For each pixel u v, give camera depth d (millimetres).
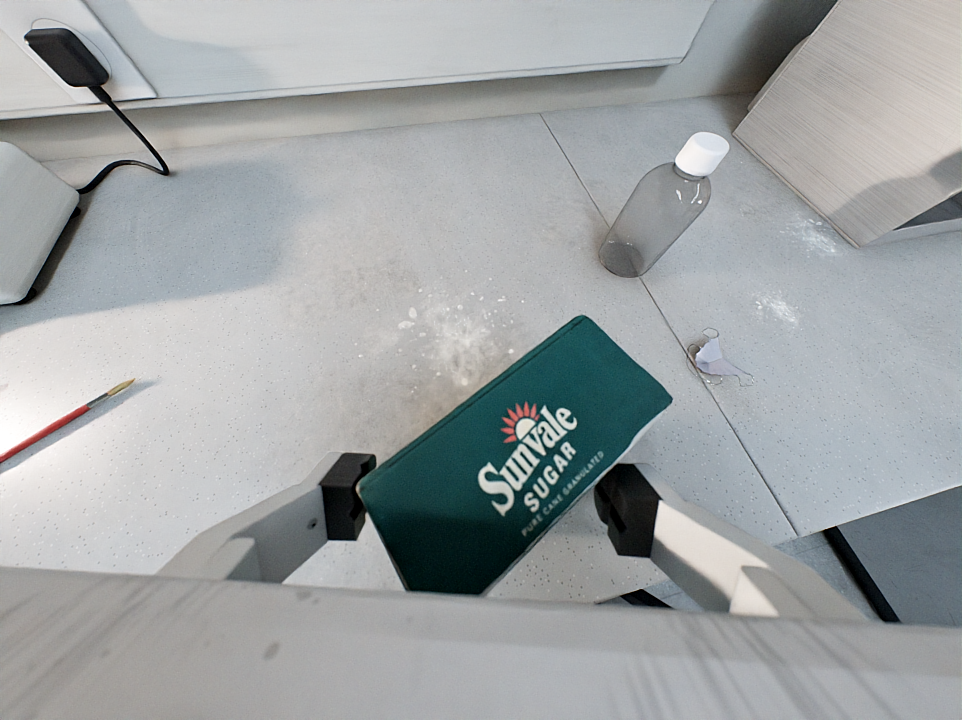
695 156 221
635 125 473
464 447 77
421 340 287
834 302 320
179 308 297
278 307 300
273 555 67
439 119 465
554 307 308
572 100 484
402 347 283
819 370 282
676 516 67
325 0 303
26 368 264
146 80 323
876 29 313
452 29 344
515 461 76
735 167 428
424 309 303
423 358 278
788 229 371
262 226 352
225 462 233
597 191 396
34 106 324
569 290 319
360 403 257
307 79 354
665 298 317
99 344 277
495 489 73
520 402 83
